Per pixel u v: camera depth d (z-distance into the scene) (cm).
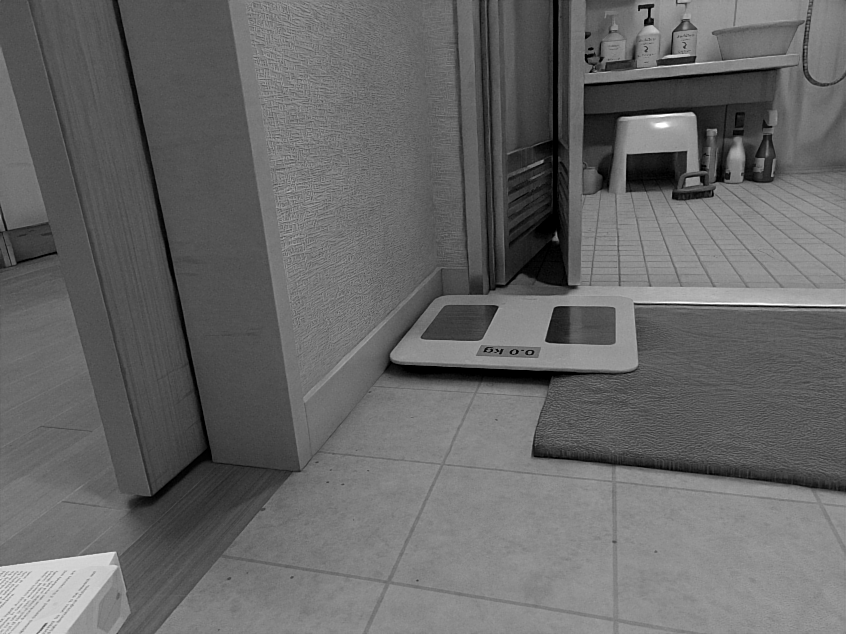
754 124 225.0
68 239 46.3
